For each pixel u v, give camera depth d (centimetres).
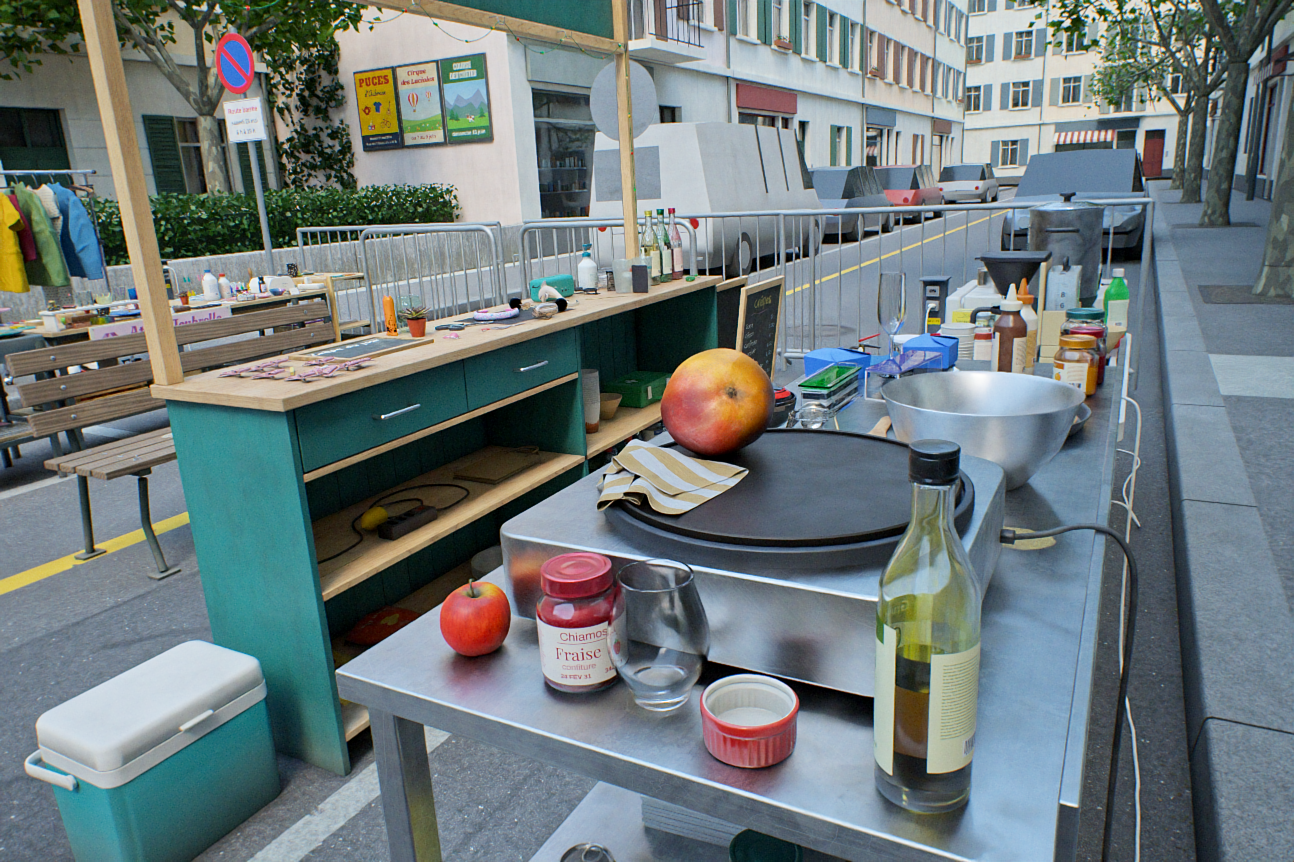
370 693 80.3
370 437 204.7
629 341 386.3
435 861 88.3
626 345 384.2
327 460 194.1
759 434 96.9
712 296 368.1
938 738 57.6
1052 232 266.0
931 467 54.6
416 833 85.4
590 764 69.2
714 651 76.6
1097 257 271.6
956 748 58.0
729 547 75.0
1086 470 124.4
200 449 201.0
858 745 67.2
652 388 350.2
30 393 318.6
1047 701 71.4
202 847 184.8
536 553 83.6
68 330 449.3
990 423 109.1
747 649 74.9
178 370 200.9
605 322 367.2
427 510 235.1
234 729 188.8
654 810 108.4
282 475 189.2
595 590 74.2
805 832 60.9
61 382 328.0
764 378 96.3
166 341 197.8
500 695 76.5
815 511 81.5
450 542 292.5
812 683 72.8
